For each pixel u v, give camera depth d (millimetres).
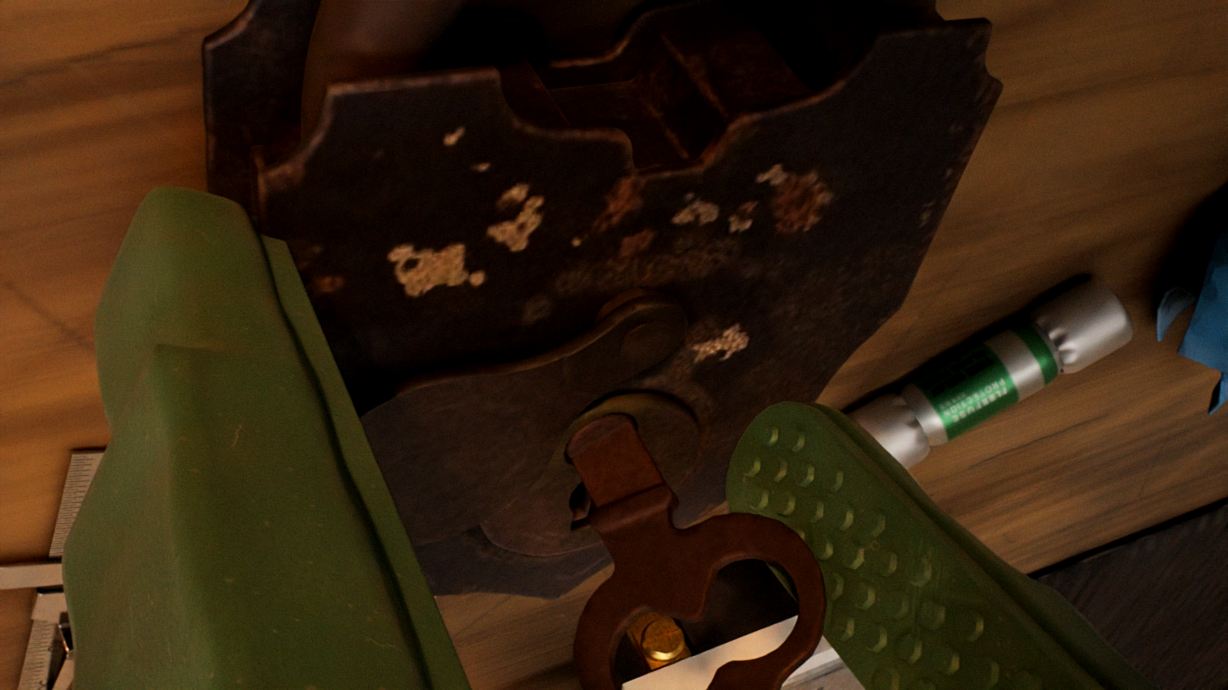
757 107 125
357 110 104
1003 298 216
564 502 157
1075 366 216
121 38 116
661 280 136
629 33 138
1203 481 325
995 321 220
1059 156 192
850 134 132
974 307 214
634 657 228
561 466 151
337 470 77
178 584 62
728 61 136
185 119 125
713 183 129
